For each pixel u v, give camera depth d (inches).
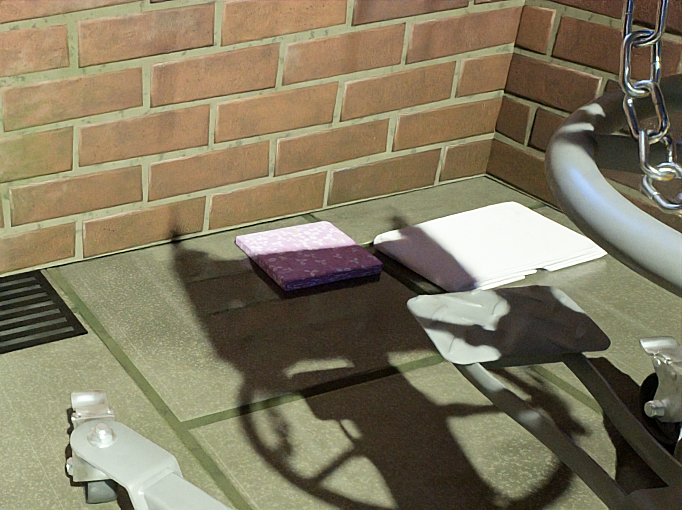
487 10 59.42
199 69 54.32
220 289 54.29
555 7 58.06
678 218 53.40
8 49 49.89
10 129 52.12
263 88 56.45
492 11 59.53
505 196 63.13
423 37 58.62
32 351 49.45
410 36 58.32
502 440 41.63
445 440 41.79
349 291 53.38
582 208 15.57
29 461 41.72
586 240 55.72
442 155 64.01
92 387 46.37
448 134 63.13
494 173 65.25
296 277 53.70
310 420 43.45
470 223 57.99
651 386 41.63
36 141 52.97
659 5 17.13
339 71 57.75
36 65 50.87
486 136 64.52
